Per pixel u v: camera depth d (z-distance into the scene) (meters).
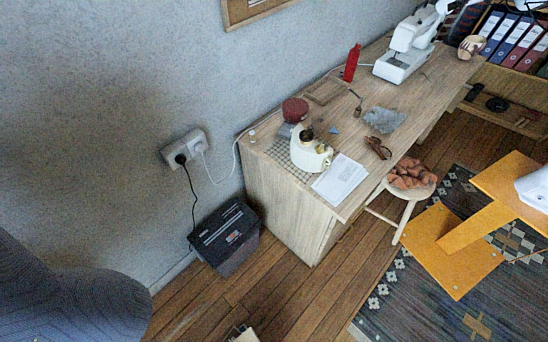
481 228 1.271
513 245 1.583
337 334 1.307
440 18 1.277
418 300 1.395
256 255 1.554
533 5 0.897
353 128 1.151
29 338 0.403
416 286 1.438
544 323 1.340
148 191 0.945
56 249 0.798
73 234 0.811
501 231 1.638
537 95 2.169
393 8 1.588
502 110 2.199
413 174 1.319
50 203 0.700
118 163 0.783
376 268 1.503
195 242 1.207
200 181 1.147
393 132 1.135
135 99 0.707
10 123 0.543
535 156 2.022
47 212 0.709
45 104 0.566
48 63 0.531
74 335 0.467
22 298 0.360
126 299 0.571
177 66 0.743
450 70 1.435
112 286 0.556
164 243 1.215
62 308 0.448
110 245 0.958
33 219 0.692
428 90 1.323
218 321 1.341
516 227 1.655
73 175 0.701
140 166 0.852
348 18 1.273
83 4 0.518
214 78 0.870
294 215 1.200
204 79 0.842
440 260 1.514
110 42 0.587
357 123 1.171
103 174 0.767
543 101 2.167
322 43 1.231
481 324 1.331
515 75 2.185
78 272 0.523
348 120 1.183
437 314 1.355
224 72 0.888
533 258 1.537
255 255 1.554
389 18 1.629
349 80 1.350
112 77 0.632
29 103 0.546
